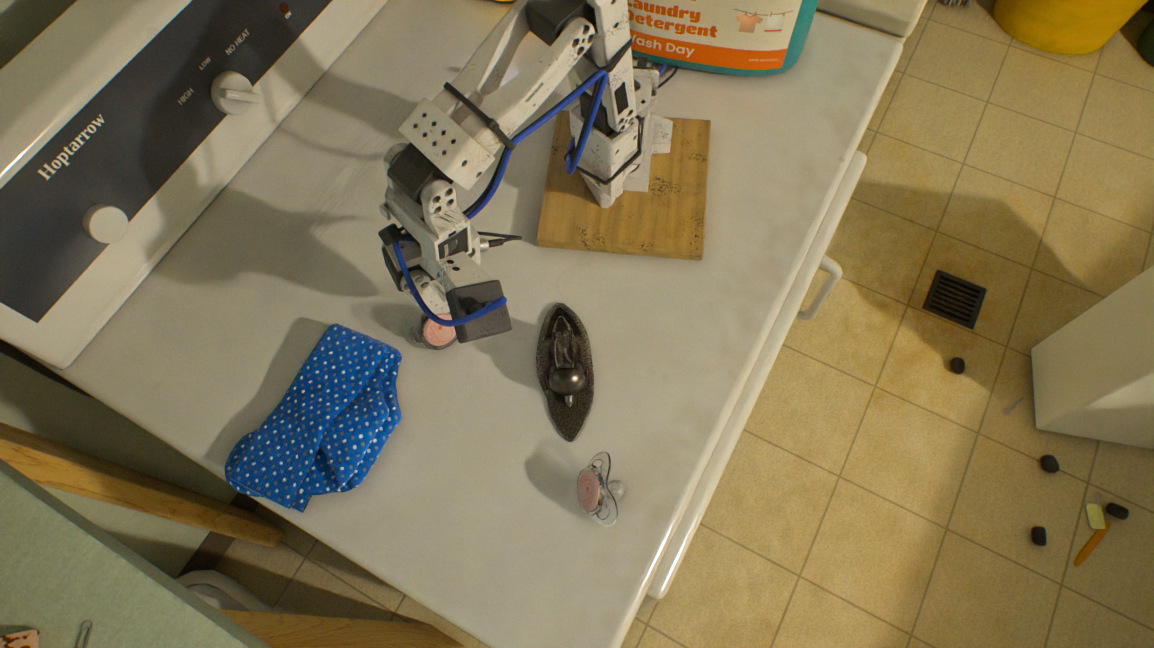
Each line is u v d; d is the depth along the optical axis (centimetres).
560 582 54.0
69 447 96.4
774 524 142.6
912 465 146.0
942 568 137.4
